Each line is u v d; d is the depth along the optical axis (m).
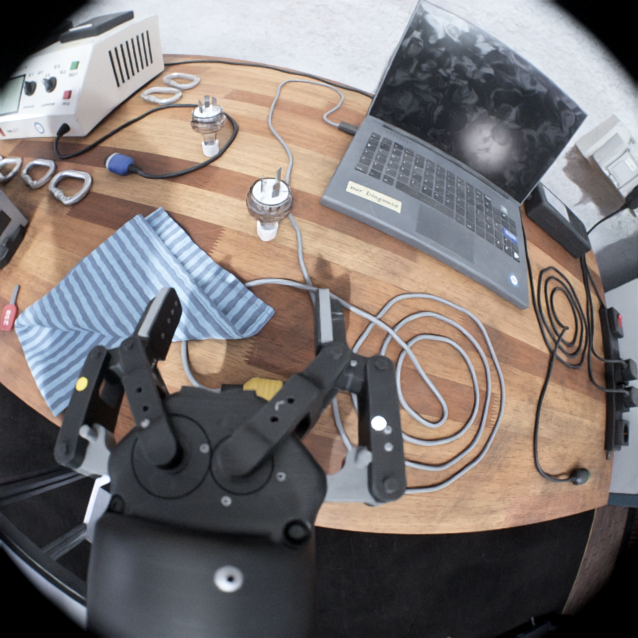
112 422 0.098
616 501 0.294
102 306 0.199
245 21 0.353
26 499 0.575
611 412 0.316
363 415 0.114
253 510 0.069
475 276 0.311
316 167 0.321
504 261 0.329
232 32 0.376
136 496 0.065
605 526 1.146
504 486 0.242
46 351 0.178
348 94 0.412
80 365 0.186
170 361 0.214
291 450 0.084
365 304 0.273
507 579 0.904
